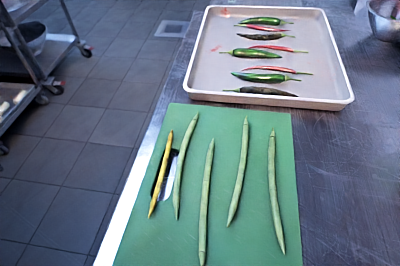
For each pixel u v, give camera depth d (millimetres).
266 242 314
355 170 387
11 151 1551
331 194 364
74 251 1159
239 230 324
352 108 472
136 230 330
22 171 1453
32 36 1964
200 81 537
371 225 334
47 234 1214
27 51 1596
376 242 320
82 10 2797
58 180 1404
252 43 624
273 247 310
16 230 1233
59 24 2604
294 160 391
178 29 2450
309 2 898
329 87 508
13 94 1663
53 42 1999
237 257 304
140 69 2041
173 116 460
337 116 460
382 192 363
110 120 1686
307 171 389
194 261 303
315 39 625
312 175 385
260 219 332
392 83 512
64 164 1472
